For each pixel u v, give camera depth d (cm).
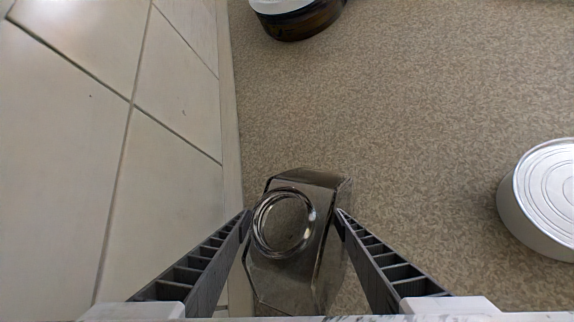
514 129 24.9
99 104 17.8
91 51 18.6
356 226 14.8
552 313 5.5
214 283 10.2
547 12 29.2
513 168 21.2
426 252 22.9
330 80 35.4
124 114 19.6
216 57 41.4
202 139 29.2
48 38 15.9
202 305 8.8
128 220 17.0
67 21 17.6
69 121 15.4
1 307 10.4
